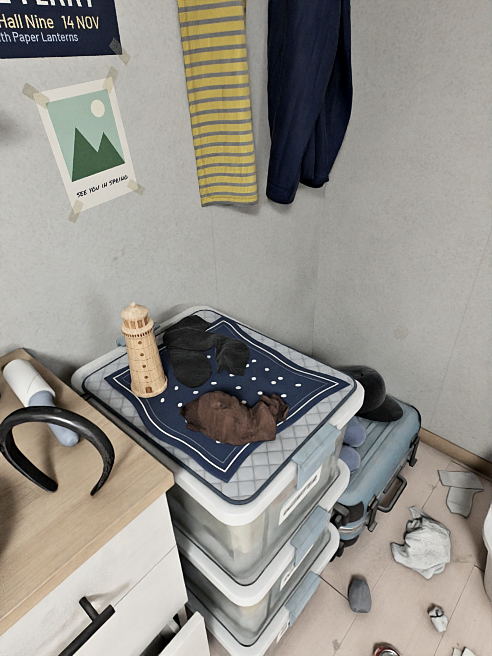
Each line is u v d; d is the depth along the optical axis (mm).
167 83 884
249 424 709
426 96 1141
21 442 652
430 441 1634
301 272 1549
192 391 815
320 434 726
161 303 1093
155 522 630
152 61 844
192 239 1091
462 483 1508
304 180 1264
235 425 702
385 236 1390
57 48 716
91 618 549
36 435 662
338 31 973
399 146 1240
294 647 1142
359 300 1570
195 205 1057
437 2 1044
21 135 722
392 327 1528
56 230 823
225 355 876
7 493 583
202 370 860
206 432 714
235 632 952
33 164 751
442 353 1444
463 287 1299
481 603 1217
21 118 714
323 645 1145
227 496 637
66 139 775
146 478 593
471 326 1337
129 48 803
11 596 480
